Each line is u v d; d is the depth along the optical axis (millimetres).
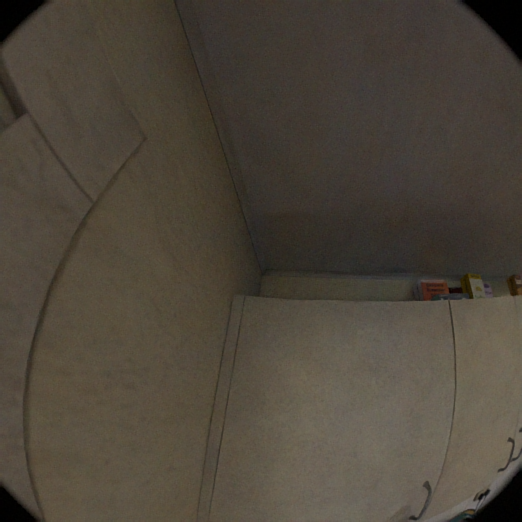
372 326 447
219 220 450
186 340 324
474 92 147
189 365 330
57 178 95
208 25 195
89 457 99
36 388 78
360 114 321
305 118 361
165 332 269
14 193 63
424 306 435
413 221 537
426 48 135
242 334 500
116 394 166
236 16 180
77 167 110
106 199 164
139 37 123
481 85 120
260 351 471
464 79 140
